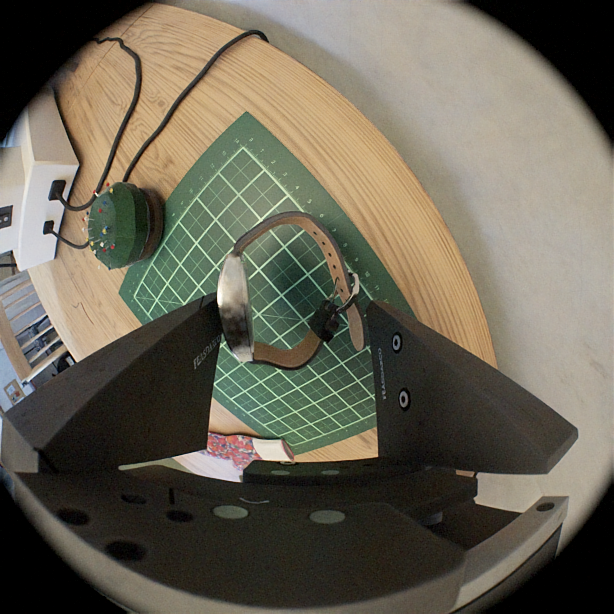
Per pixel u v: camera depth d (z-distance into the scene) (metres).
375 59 0.068
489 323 0.212
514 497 0.169
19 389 0.736
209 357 0.081
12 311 0.842
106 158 0.115
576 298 0.055
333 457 0.242
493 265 0.140
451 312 0.148
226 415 0.227
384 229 0.131
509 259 0.112
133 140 0.110
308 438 0.223
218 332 0.092
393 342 0.075
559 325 0.079
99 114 0.089
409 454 0.053
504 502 0.178
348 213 0.129
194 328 0.067
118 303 0.181
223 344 0.179
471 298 0.141
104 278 0.171
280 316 0.162
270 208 0.130
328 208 0.127
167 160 0.120
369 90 0.106
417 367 0.058
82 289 0.183
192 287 0.160
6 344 0.230
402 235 0.131
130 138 0.108
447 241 0.127
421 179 0.163
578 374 0.063
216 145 0.113
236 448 0.229
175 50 0.067
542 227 0.063
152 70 0.075
